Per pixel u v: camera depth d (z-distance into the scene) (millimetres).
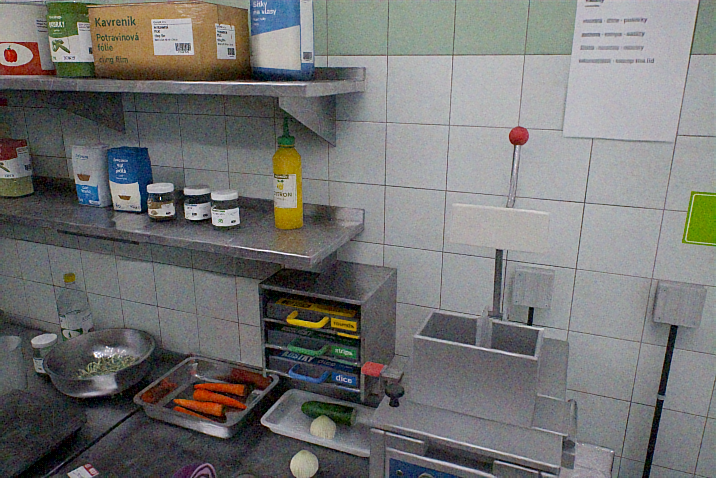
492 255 1296
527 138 1145
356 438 1415
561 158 1180
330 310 1269
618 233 1178
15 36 1378
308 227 1321
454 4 1178
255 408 1493
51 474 1299
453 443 860
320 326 1220
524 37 1144
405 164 1316
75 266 1850
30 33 1391
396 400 941
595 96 1122
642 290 1191
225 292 1634
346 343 1263
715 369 1178
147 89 1158
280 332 1318
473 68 1198
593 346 1264
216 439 1415
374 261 1418
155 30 1178
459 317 997
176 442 1403
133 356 1761
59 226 1372
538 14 1122
